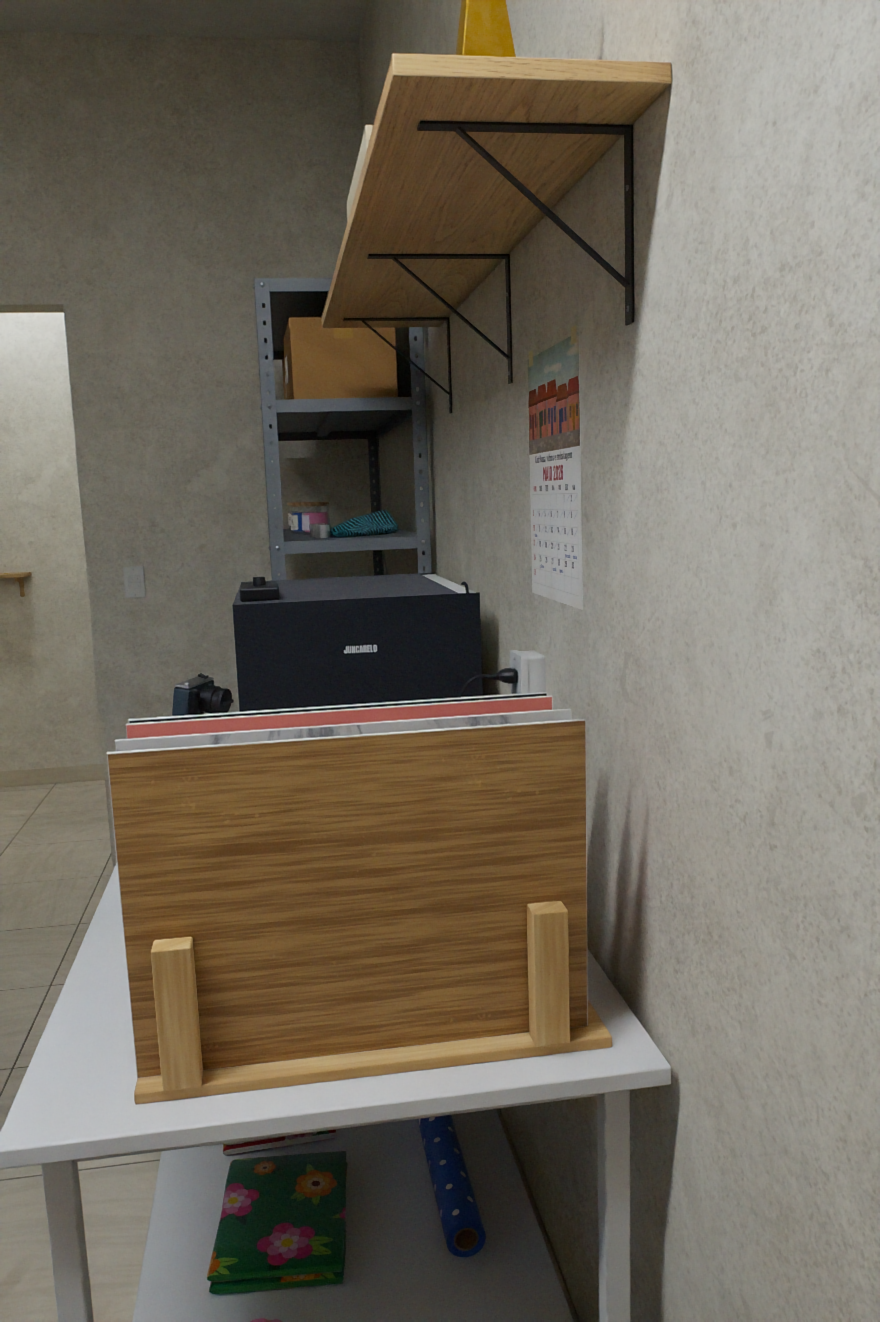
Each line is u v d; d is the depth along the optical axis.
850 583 0.726
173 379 3.735
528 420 1.597
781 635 0.830
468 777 1.092
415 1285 1.477
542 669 1.581
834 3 0.702
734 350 0.883
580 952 1.149
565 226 1.093
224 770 1.049
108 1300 1.795
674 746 1.075
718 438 0.925
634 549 1.159
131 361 3.703
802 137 0.753
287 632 1.802
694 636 1.005
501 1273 1.494
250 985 1.093
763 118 0.809
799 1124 0.849
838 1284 0.800
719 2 0.872
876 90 0.661
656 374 1.063
